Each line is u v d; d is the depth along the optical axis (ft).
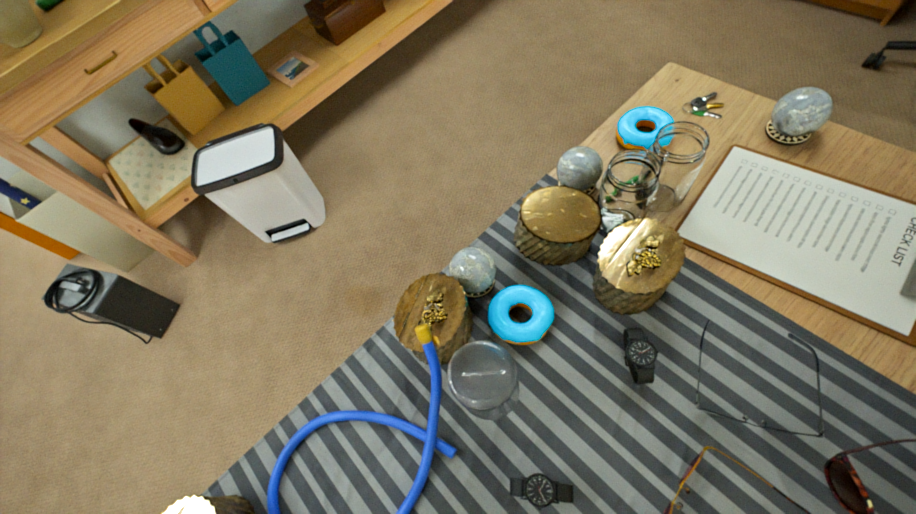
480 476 1.812
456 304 1.911
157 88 5.528
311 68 5.994
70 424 5.260
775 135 2.268
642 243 1.850
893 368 1.685
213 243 6.204
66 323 6.073
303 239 5.875
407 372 2.098
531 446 1.825
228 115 5.951
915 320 1.737
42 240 6.265
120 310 5.006
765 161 2.214
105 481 4.805
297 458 2.013
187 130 5.949
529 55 6.677
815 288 1.872
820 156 2.178
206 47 5.299
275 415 4.746
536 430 1.851
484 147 5.968
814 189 2.086
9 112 3.797
